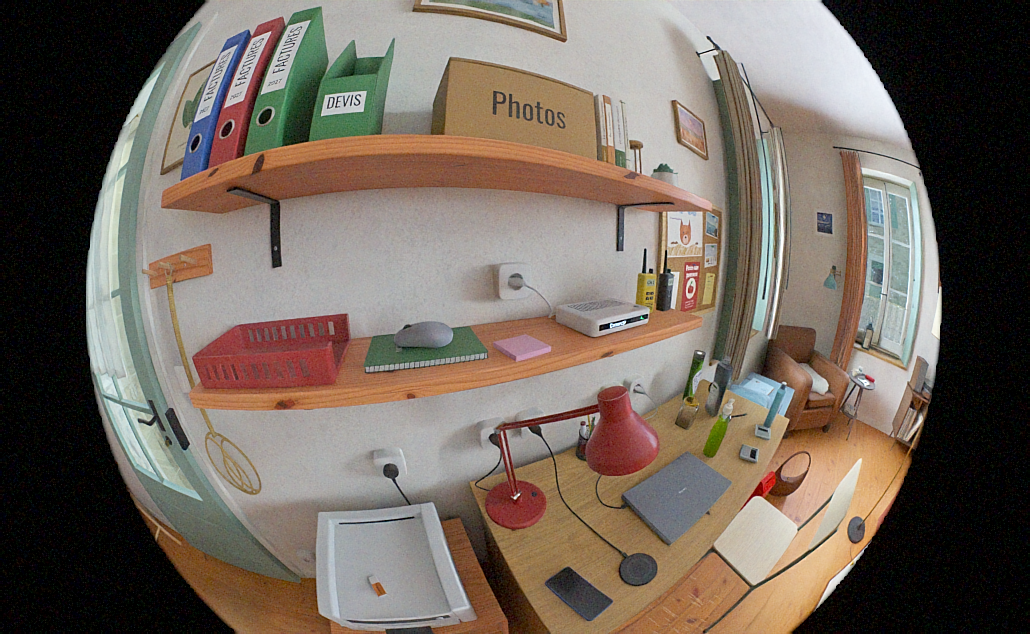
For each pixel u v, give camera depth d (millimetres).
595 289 757
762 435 651
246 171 197
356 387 329
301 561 498
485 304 628
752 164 812
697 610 372
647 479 618
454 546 584
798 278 1793
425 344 439
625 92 663
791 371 1353
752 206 879
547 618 265
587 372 817
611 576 352
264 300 409
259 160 203
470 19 428
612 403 375
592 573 371
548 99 371
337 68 258
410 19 371
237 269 363
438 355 425
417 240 534
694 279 973
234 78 129
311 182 329
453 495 716
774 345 1764
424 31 399
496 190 579
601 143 439
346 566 335
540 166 381
